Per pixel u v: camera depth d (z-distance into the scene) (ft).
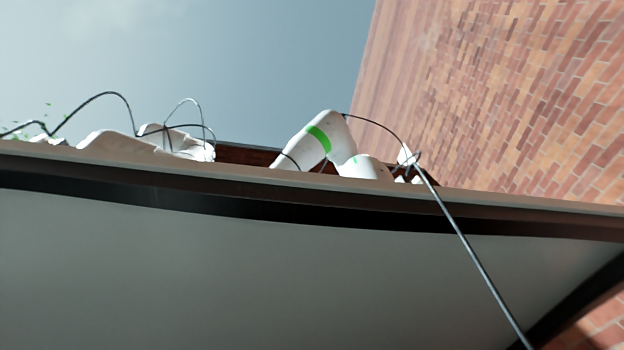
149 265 1.839
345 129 3.516
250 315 2.165
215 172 1.476
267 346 2.456
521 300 2.321
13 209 1.562
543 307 2.424
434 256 1.886
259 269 1.870
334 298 2.074
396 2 16.488
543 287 2.234
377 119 18.231
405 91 14.506
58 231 1.667
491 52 8.156
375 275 1.953
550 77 6.042
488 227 1.582
